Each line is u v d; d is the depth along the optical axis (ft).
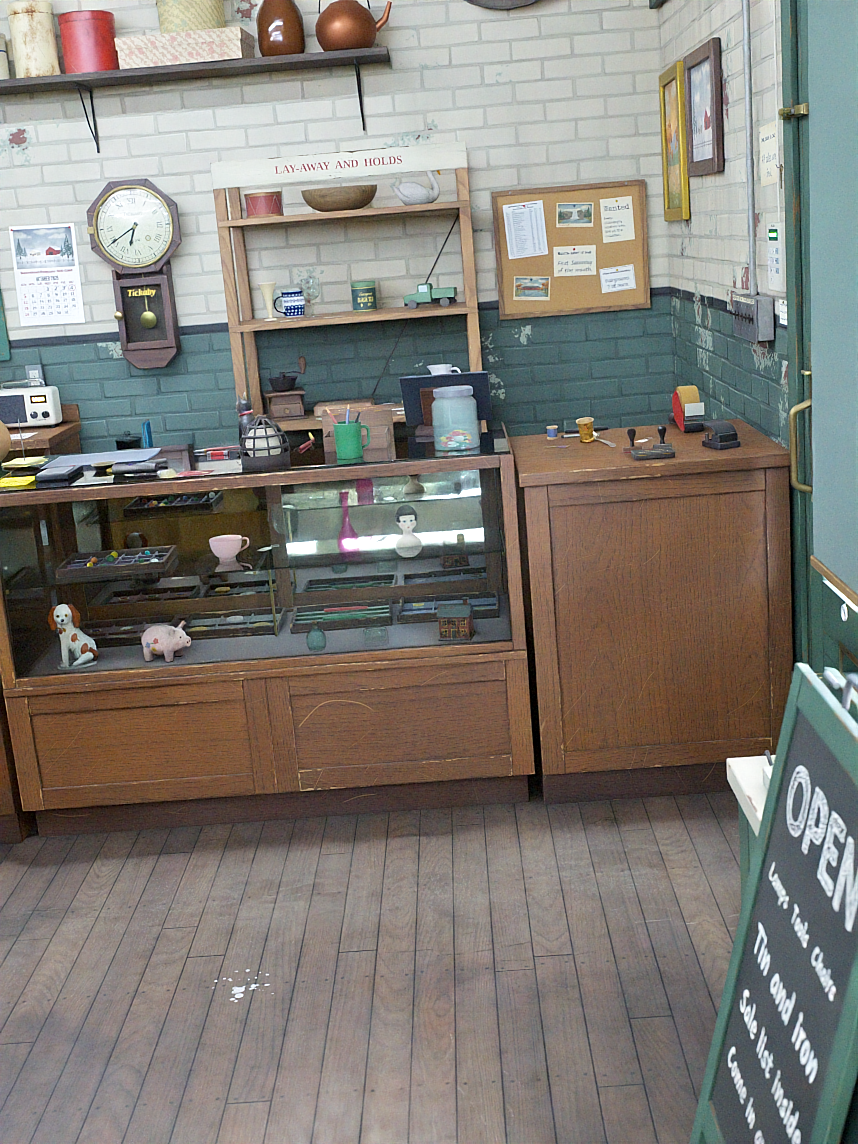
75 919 11.003
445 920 10.498
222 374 18.079
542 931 10.218
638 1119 8.015
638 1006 9.153
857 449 9.770
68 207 17.593
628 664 12.085
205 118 17.333
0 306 17.817
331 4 16.479
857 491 9.850
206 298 17.861
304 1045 9.026
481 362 16.717
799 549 11.671
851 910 5.405
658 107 17.273
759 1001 6.395
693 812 12.010
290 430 16.911
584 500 11.720
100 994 9.856
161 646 12.459
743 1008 6.620
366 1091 8.488
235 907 10.981
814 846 5.951
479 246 17.677
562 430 18.233
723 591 11.925
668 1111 8.064
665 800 12.300
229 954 10.262
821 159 10.160
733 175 13.442
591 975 9.572
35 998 9.874
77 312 17.886
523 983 9.543
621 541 11.828
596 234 17.585
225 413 18.200
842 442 10.138
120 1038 9.282
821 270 10.377
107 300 17.875
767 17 11.622
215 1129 8.244
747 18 12.033
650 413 18.174
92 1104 8.586
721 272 14.391
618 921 10.270
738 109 13.022
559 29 17.062
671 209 16.633
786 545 11.800
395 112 17.310
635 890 10.717
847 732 5.691
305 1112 8.333
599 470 11.592
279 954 10.202
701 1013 9.014
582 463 11.850
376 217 17.607
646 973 9.540
